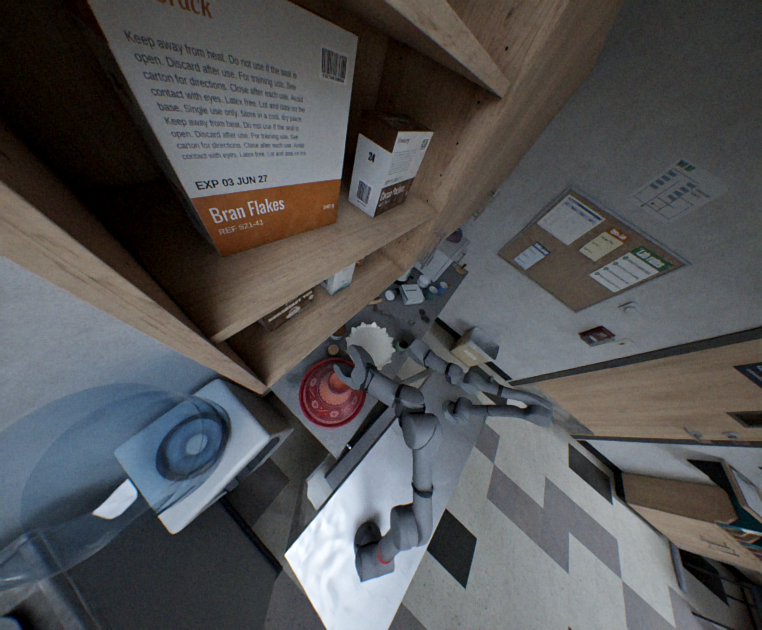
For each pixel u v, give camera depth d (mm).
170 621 512
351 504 673
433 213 482
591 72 874
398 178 350
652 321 1254
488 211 1468
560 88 578
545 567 1481
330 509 649
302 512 806
